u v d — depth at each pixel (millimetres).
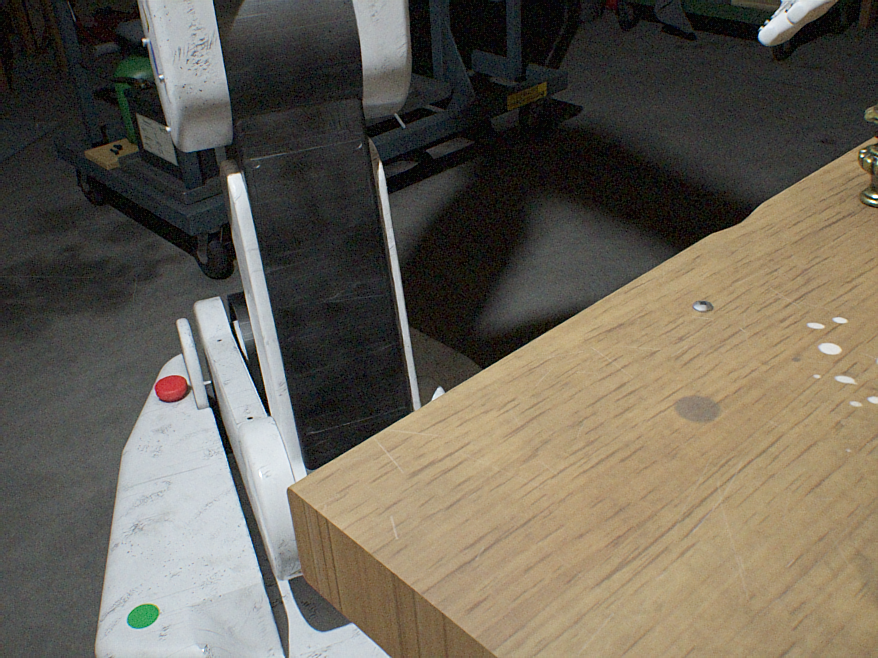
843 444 258
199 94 728
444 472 257
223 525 992
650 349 301
